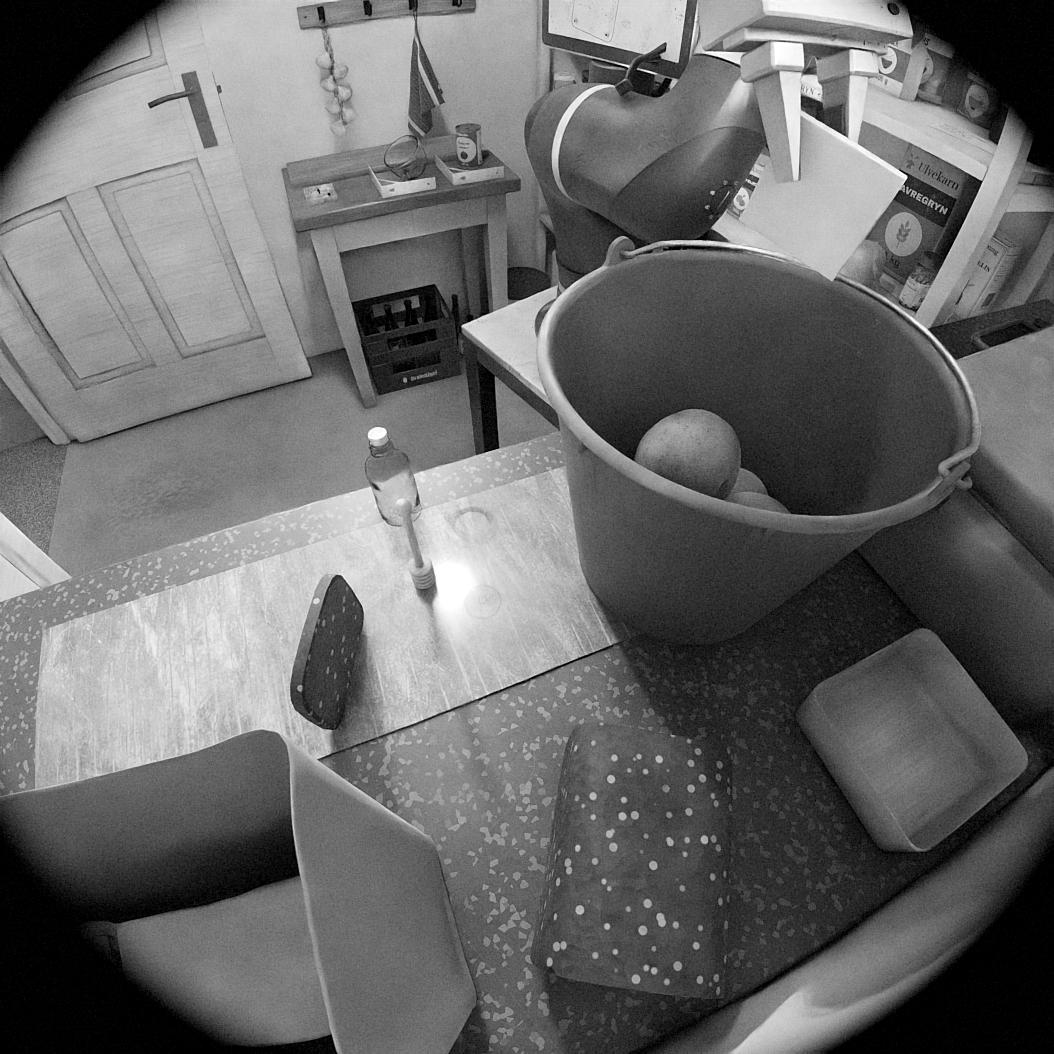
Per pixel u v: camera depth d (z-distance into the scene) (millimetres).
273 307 1785
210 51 1275
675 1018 284
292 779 131
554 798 368
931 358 321
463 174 1440
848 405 393
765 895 327
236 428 1881
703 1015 285
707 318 425
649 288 401
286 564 483
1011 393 383
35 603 454
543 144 590
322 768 160
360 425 1887
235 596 462
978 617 388
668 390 471
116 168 1288
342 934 128
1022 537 335
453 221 1549
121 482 1725
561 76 1586
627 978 234
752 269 393
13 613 446
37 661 419
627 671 425
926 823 343
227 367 1876
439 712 403
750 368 443
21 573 544
